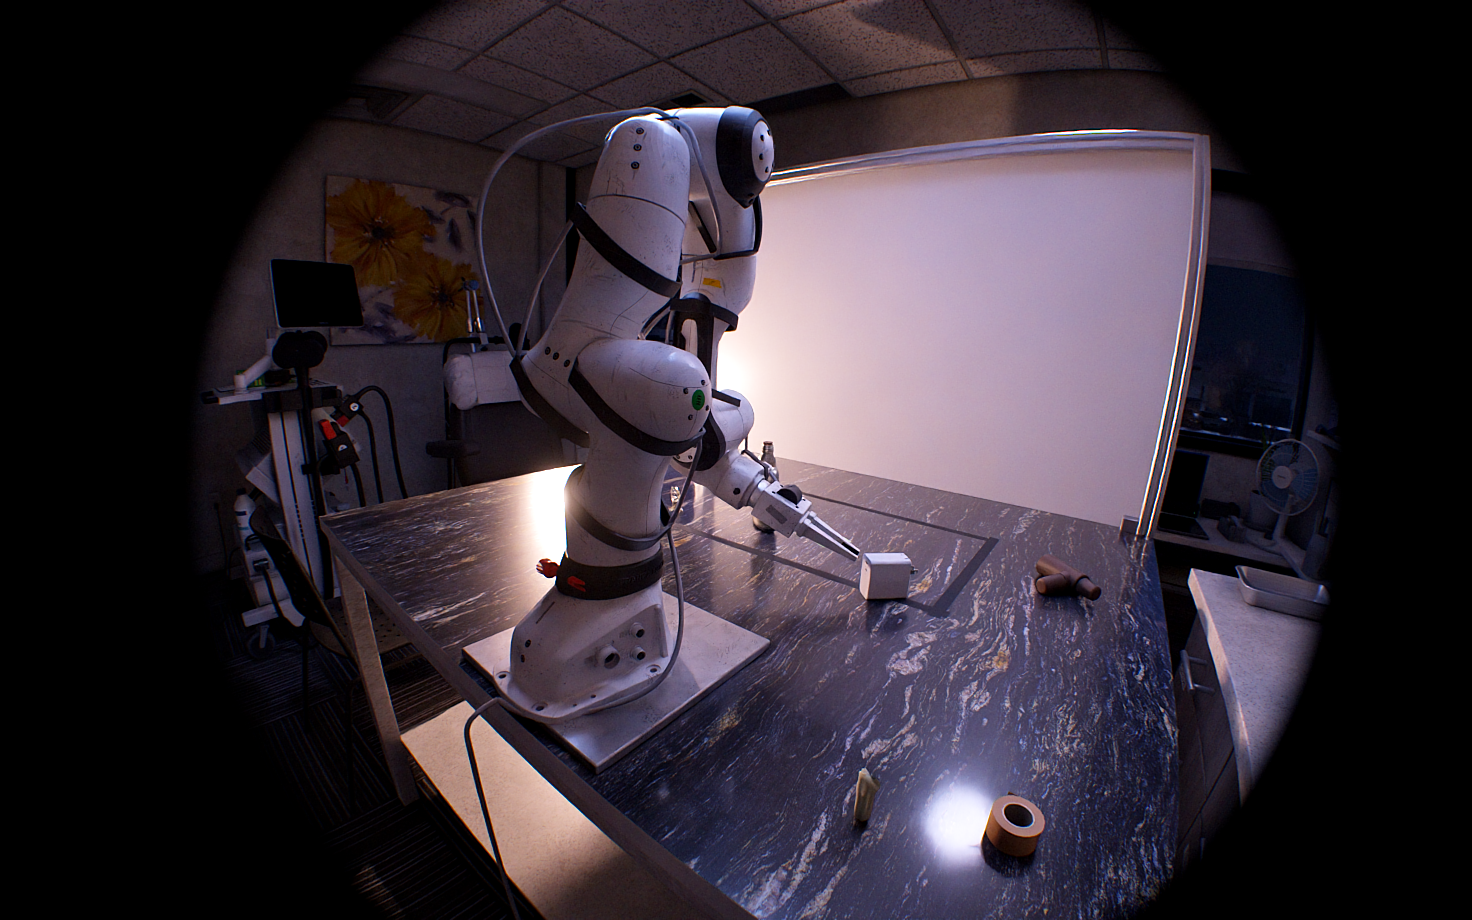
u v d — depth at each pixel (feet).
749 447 6.296
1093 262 3.825
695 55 6.938
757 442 6.206
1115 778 1.520
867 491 4.783
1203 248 3.245
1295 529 5.429
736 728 1.753
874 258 4.916
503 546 3.147
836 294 5.229
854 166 4.710
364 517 3.456
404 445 10.577
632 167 1.608
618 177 1.611
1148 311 3.663
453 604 2.425
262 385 5.661
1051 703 1.914
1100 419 4.025
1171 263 3.494
